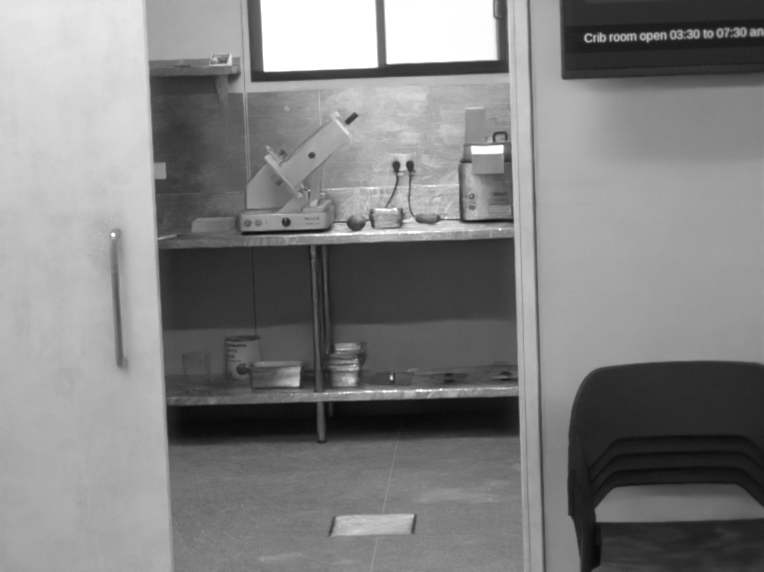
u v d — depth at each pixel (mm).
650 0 4254
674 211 4396
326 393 8217
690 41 4260
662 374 4263
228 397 8239
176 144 8750
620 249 4412
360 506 7051
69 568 4497
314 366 8222
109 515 4478
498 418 8668
